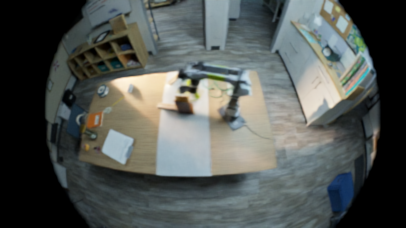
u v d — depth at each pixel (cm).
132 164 85.5
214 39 226.6
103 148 88.5
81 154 83.7
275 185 145.9
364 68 66.1
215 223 126.0
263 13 353.8
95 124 96.5
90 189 127.6
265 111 106.3
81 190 121.9
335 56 120.0
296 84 200.1
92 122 97.3
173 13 337.3
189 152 91.4
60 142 152.3
